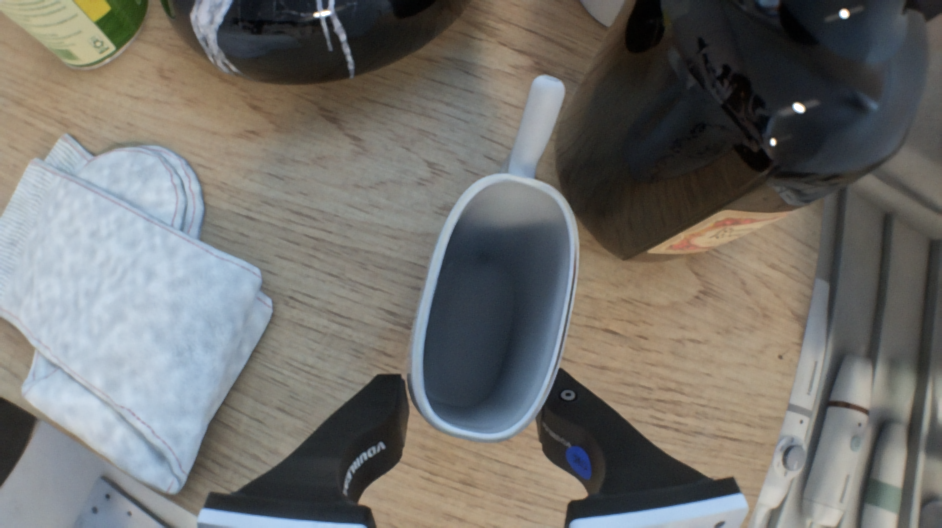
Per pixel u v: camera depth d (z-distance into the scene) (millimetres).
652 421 243
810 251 271
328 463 132
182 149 253
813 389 325
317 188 254
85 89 256
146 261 209
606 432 138
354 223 252
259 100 262
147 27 268
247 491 121
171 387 198
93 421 187
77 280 208
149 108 257
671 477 119
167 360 200
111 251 212
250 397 231
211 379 207
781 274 266
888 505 323
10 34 261
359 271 248
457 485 231
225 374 213
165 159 243
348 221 252
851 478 314
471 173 262
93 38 237
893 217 391
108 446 187
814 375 326
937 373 374
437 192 259
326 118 262
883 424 360
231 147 255
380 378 169
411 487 229
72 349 192
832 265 386
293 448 228
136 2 252
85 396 190
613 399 244
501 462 234
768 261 266
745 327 257
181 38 229
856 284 385
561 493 233
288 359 236
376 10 212
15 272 218
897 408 364
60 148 241
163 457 195
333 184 255
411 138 263
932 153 333
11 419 783
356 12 209
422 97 269
